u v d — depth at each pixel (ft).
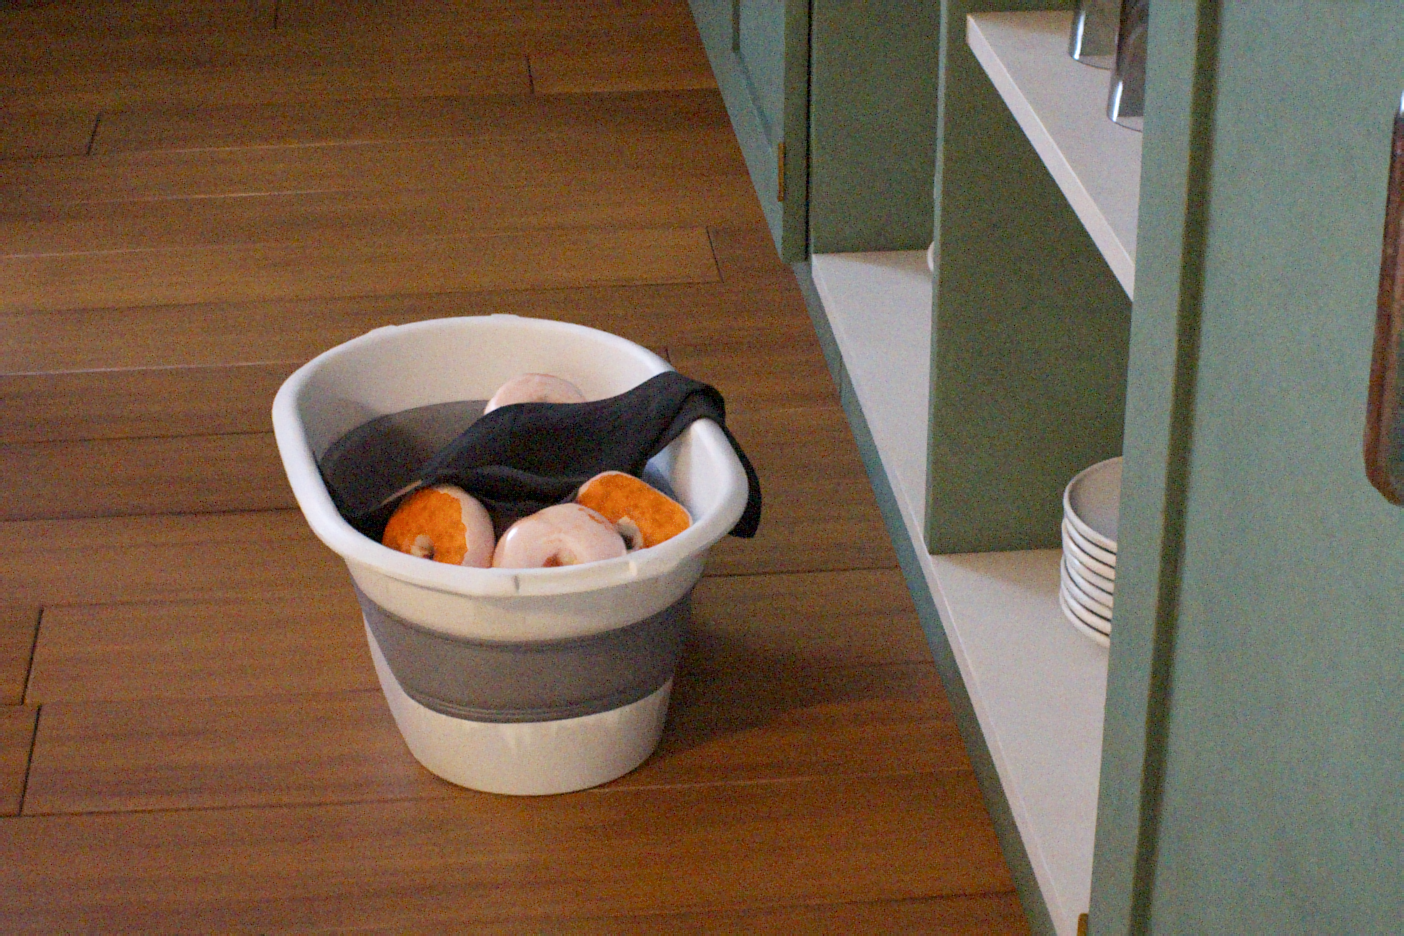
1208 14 3.561
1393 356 2.551
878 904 5.759
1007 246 5.851
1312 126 3.197
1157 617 3.918
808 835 5.994
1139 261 3.914
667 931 5.674
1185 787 3.884
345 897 5.779
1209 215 3.647
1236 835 3.635
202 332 8.433
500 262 8.929
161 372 8.166
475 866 5.886
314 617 6.850
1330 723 3.227
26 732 6.349
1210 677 3.738
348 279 8.806
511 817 6.057
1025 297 5.903
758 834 5.998
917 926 5.687
